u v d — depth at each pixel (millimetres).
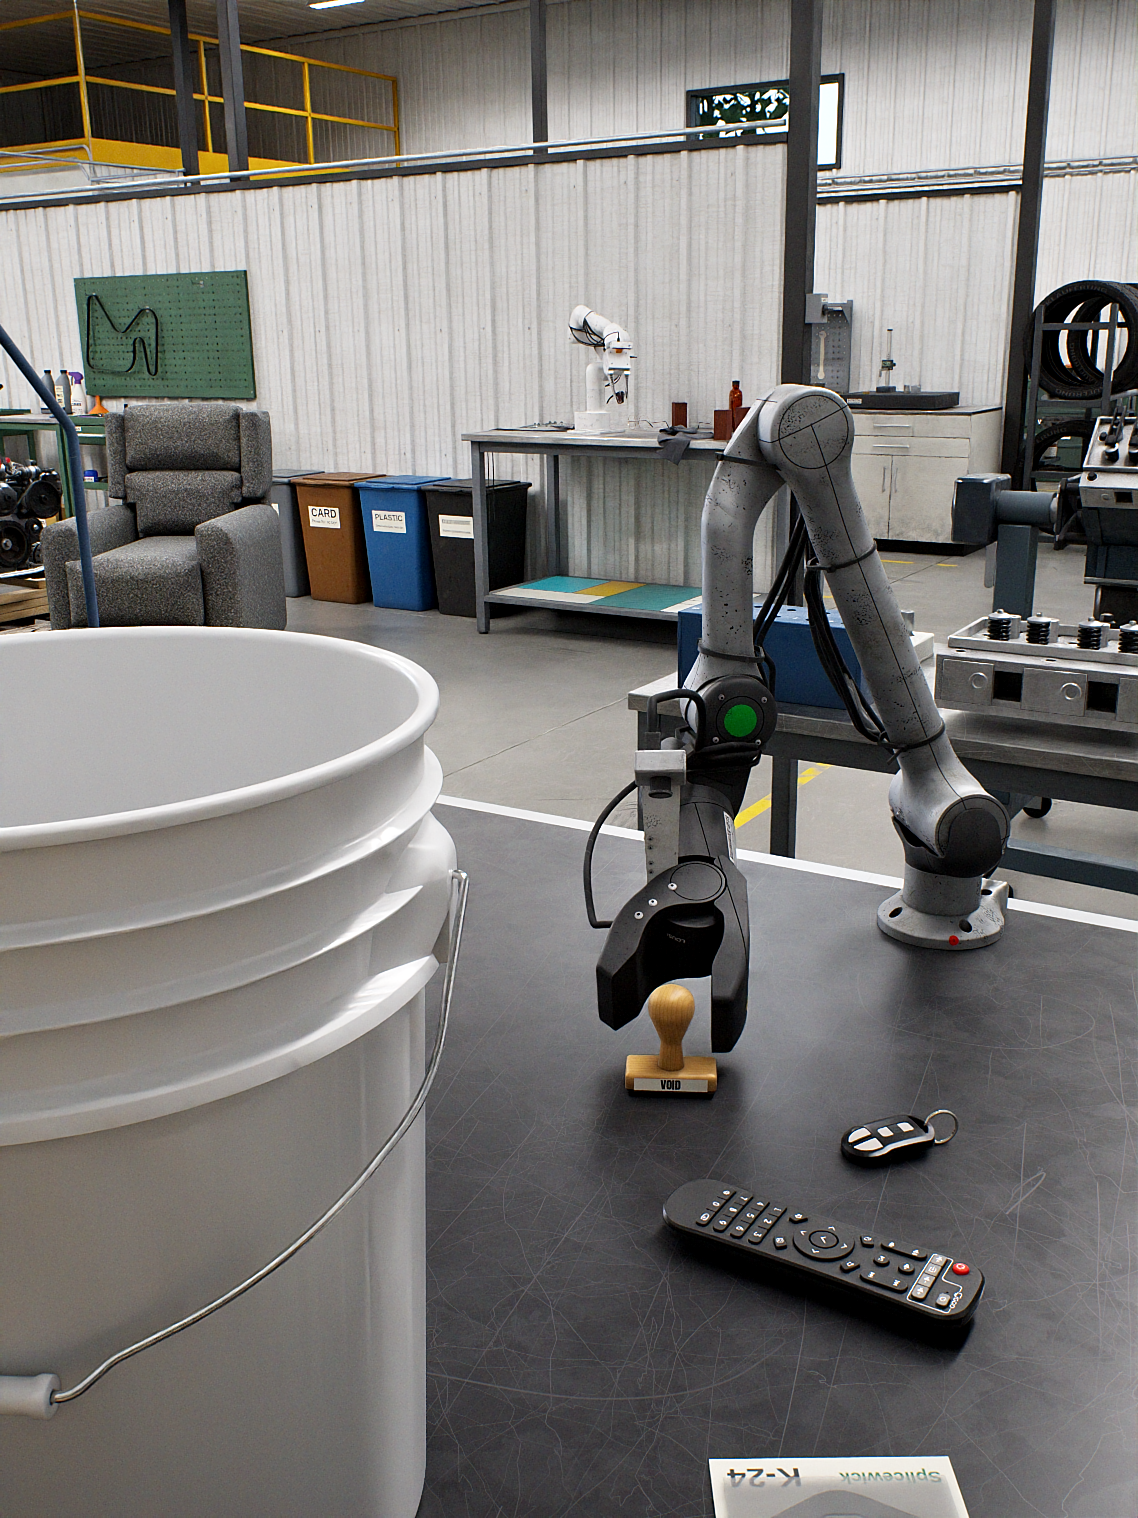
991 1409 690
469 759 4662
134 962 436
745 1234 793
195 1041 455
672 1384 710
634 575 6835
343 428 7573
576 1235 828
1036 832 3912
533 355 6822
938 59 12494
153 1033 446
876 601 1128
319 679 657
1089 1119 939
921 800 1184
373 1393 563
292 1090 486
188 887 439
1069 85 11997
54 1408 460
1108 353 8124
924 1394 700
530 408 6930
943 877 1199
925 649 2155
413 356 7221
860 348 9119
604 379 6166
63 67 17622
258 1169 484
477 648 6281
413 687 580
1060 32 11930
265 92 16452
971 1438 672
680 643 1997
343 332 7419
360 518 7229
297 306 7529
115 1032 440
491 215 6768
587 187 6470
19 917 419
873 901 1298
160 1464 495
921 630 6497
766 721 1128
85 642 679
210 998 454
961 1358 724
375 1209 541
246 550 5664
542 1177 885
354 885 492
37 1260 456
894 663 1145
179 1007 448
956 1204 851
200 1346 489
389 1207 552
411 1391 602
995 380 8720
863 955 1188
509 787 4370
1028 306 8498
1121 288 8150
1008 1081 987
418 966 529
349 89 15830
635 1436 677
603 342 5984
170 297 7947
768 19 13182
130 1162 456
